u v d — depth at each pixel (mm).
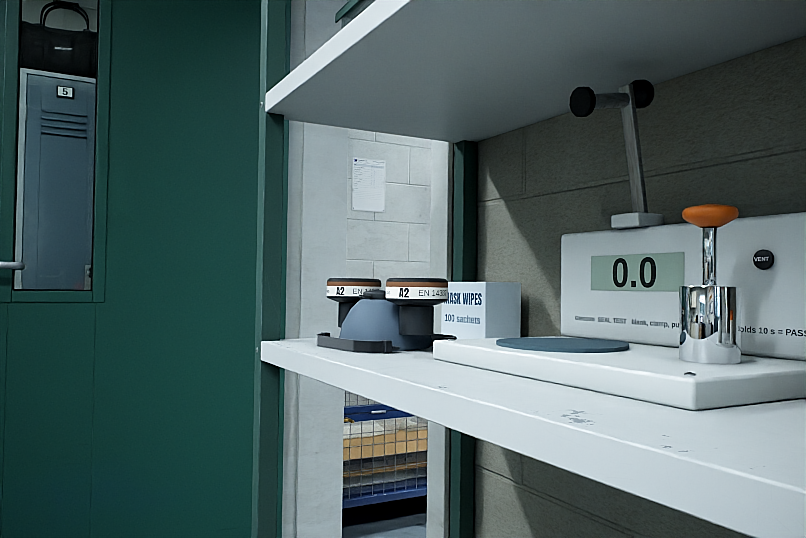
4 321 1657
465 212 1127
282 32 976
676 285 677
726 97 730
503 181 1083
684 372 479
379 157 3769
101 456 1758
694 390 445
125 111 1799
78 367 1735
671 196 791
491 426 463
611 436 367
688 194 770
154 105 1835
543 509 978
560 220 961
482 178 1135
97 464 1753
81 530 1732
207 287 1896
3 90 1663
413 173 3874
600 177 893
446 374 617
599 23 625
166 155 1848
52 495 1702
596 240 778
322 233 2108
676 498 327
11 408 1661
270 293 962
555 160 973
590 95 686
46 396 1699
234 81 1942
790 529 277
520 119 985
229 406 1921
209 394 1894
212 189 1907
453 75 784
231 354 1926
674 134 789
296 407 2073
